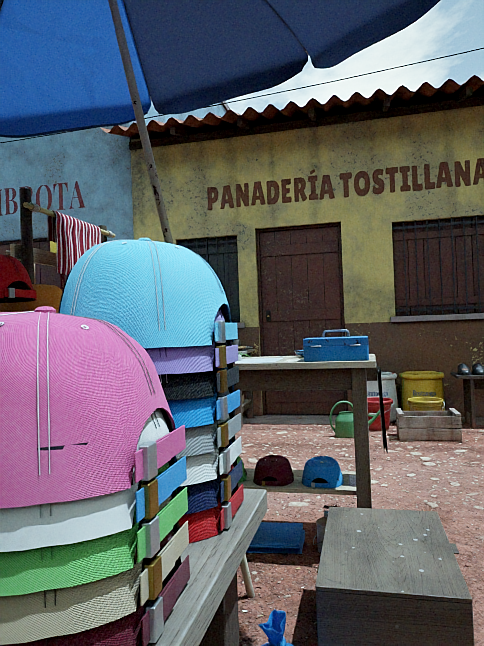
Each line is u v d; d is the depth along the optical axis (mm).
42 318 343
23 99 1996
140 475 311
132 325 461
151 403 343
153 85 2199
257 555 2109
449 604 1191
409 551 1432
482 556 2038
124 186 5776
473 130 4949
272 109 5144
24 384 298
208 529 475
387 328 5118
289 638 1548
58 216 2164
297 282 5397
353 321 5194
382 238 5134
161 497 337
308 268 5372
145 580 312
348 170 5212
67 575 287
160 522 334
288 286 5419
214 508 484
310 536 2282
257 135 5431
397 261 5168
